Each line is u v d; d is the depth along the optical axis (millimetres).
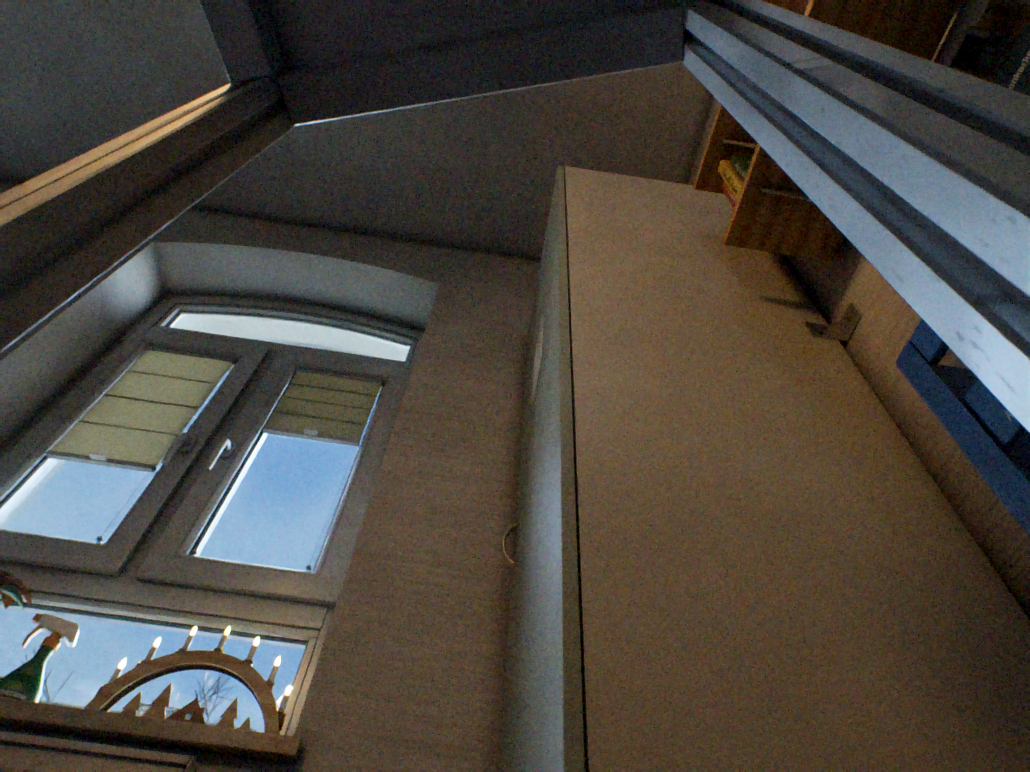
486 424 1750
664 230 1484
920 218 168
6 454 1709
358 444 1932
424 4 476
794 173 243
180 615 1433
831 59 256
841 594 682
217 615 1443
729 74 344
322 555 1584
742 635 625
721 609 646
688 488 785
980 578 726
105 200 297
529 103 2285
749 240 1207
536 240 2599
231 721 1199
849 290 1173
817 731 555
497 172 2443
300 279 2503
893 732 563
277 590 1484
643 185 1737
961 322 142
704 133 2274
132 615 1432
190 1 2168
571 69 461
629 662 586
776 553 717
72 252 276
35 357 1830
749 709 564
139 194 330
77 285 276
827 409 966
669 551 700
